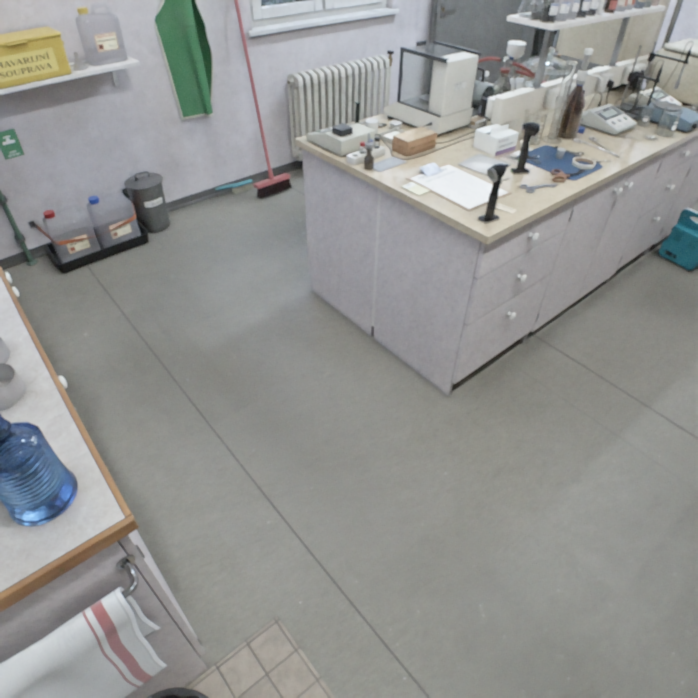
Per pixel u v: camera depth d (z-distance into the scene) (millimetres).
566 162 2009
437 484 1860
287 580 1602
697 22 3433
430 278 1922
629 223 2445
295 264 2904
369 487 1851
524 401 2154
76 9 2437
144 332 2473
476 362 2124
